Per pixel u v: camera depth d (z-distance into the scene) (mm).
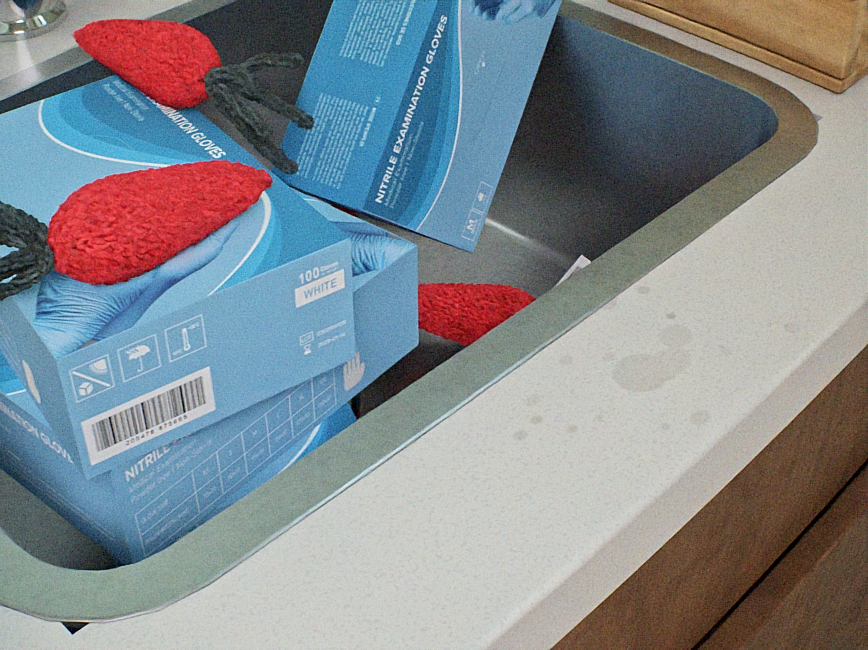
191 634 344
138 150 508
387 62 570
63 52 636
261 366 462
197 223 438
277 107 516
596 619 457
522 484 392
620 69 649
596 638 467
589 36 655
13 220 399
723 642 580
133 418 436
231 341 446
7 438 493
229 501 505
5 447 500
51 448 466
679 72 623
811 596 640
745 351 443
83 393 416
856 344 485
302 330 465
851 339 477
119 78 559
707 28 640
